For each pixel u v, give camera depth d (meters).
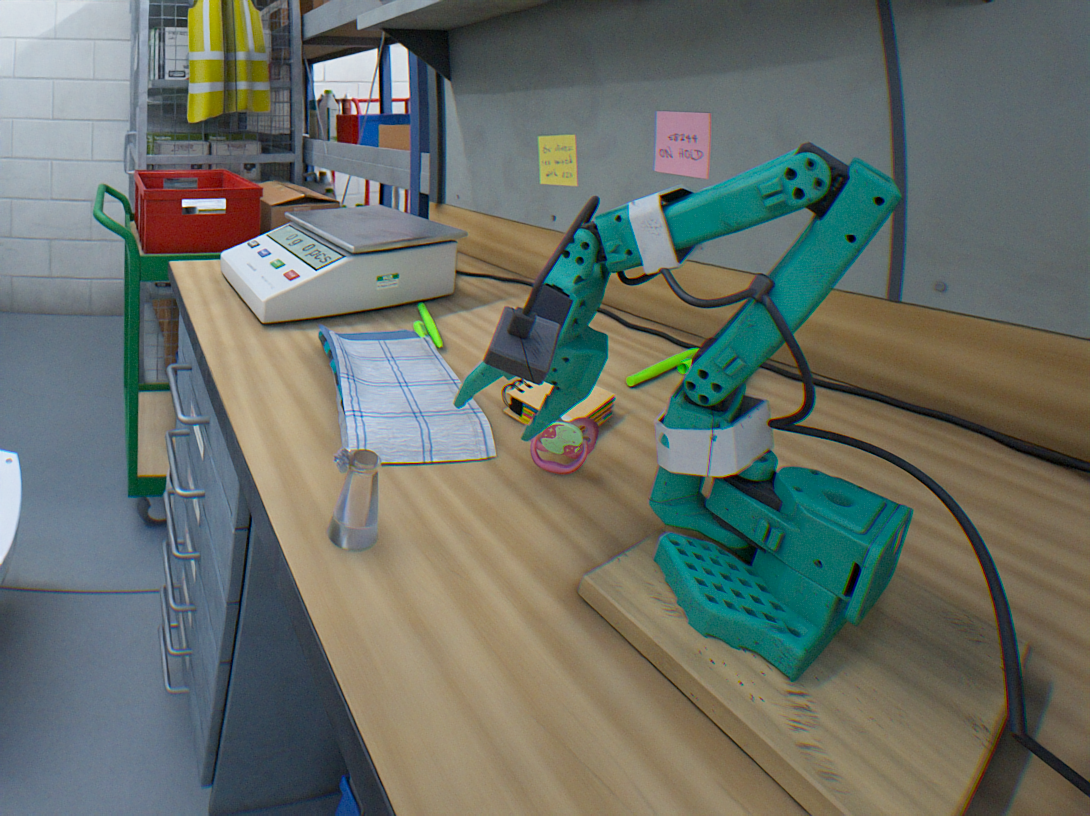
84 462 1.277
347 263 0.590
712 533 0.100
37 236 2.565
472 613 0.137
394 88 2.811
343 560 0.198
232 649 0.344
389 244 0.589
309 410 0.375
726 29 0.340
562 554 0.154
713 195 0.152
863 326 0.153
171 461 0.589
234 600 0.359
